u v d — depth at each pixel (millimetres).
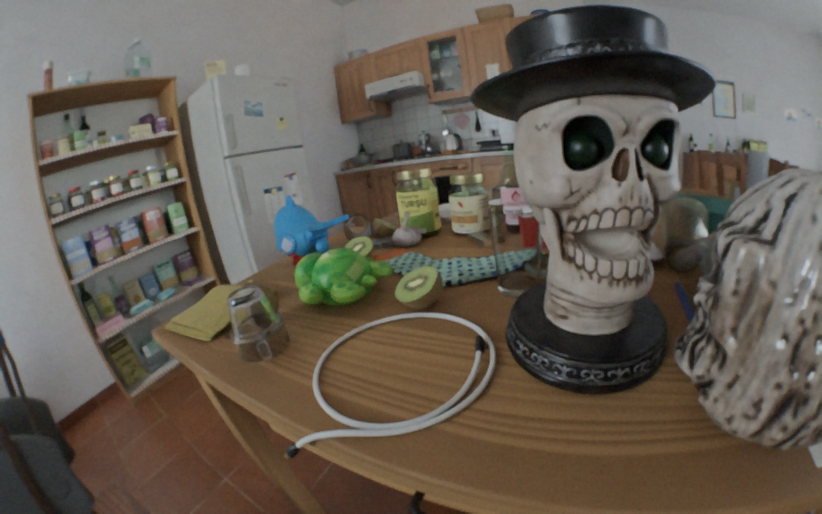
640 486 118
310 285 373
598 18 117
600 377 188
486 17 2152
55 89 582
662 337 192
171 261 1541
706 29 2336
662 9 2527
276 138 1618
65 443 296
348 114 3050
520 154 198
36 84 559
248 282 521
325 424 204
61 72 682
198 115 1333
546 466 150
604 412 177
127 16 929
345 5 2803
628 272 173
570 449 157
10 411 186
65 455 285
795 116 2068
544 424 181
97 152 933
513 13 2158
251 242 1531
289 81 1629
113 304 1216
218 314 380
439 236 647
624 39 118
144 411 1076
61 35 580
